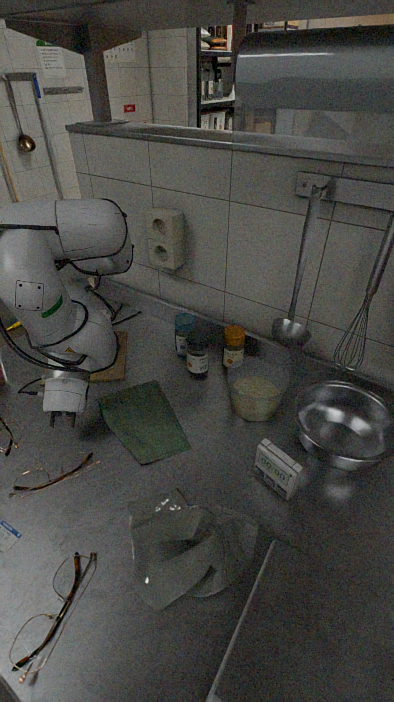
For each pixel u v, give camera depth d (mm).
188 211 757
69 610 456
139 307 1003
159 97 3355
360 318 633
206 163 675
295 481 541
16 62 2377
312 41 428
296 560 462
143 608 458
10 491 585
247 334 822
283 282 714
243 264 747
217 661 416
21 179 2679
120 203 859
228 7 527
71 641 432
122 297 1024
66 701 391
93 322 556
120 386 776
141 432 675
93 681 403
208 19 660
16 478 590
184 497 575
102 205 481
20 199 2727
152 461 625
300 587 438
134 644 429
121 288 1005
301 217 625
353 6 529
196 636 435
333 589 436
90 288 705
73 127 814
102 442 660
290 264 685
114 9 536
